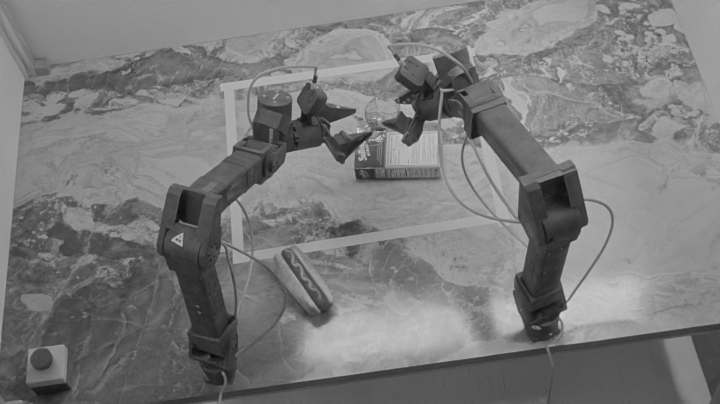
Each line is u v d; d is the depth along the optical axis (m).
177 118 2.251
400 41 2.307
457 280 1.961
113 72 2.345
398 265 1.992
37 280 2.059
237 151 1.775
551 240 1.581
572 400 2.410
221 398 1.867
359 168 2.081
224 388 1.860
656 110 2.130
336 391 2.483
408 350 1.892
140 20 2.289
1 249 2.063
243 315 1.967
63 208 2.150
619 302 1.901
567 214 1.560
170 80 2.314
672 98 2.143
